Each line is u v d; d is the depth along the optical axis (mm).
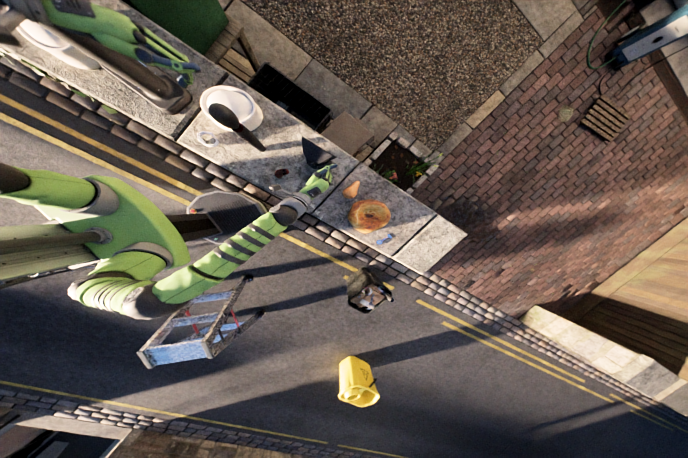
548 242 2235
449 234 962
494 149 1810
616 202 2196
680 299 2010
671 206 2328
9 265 503
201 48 913
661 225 2400
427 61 1522
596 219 2230
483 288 2311
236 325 1680
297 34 1363
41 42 525
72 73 600
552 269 2375
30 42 567
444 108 1645
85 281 497
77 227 640
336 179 807
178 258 727
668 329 1937
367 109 1565
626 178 2115
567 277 2450
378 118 1594
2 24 219
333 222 861
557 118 1804
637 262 2444
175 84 618
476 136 1750
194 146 703
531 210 2071
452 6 1437
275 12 1312
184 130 700
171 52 315
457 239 977
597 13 1582
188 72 339
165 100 626
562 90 1736
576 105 1791
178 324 1349
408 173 1631
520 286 2384
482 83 1626
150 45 288
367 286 1575
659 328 1984
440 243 968
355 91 1513
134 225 661
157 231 677
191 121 696
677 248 2286
